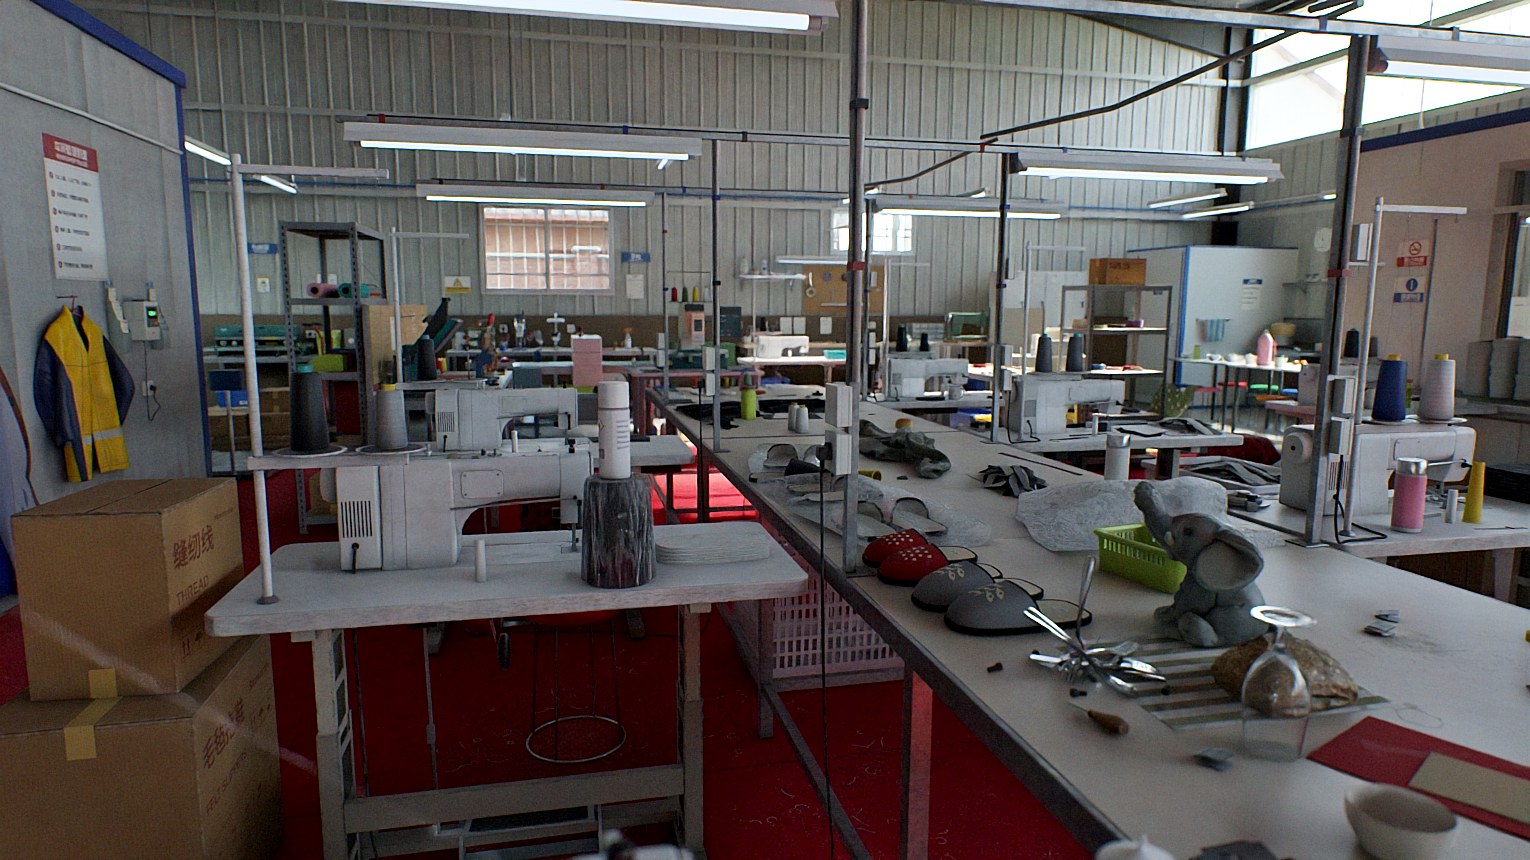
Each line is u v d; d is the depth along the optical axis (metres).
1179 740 1.226
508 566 2.054
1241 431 9.913
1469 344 6.090
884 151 11.916
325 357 5.296
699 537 2.161
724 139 3.438
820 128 11.684
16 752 1.685
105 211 5.152
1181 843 0.991
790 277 11.577
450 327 5.315
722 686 3.235
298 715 2.992
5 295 4.193
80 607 1.796
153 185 5.782
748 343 11.255
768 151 11.576
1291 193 12.149
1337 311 2.148
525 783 2.063
